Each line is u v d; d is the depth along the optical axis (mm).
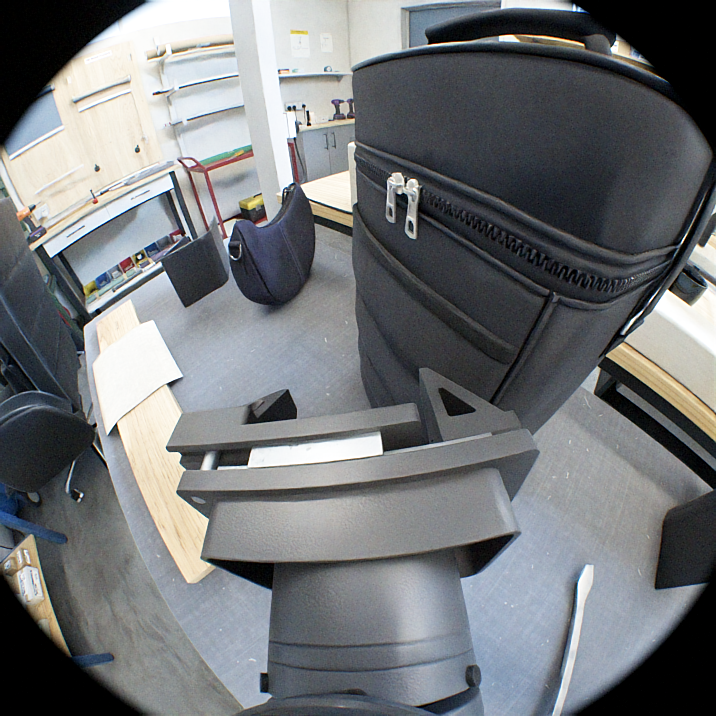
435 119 85
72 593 627
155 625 639
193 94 1444
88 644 497
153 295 558
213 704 469
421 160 105
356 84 126
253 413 96
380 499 65
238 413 92
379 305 180
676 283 326
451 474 66
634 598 165
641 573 181
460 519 57
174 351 438
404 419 79
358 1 1455
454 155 87
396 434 82
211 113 1524
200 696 481
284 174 680
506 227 84
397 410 82
